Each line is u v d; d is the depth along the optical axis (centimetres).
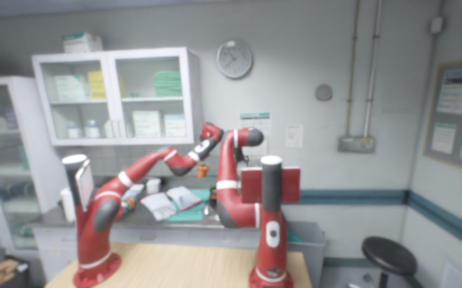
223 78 169.7
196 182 190.1
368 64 159.4
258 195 82.3
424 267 165.2
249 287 87.5
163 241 137.7
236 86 170.4
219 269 97.7
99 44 156.3
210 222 133.4
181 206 150.9
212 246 135.7
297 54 161.5
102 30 168.2
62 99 150.5
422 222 166.4
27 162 152.1
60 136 157.2
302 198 185.8
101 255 94.1
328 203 185.3
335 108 168.5
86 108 150.6
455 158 137.3
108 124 152.2
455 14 137.1
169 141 150.9
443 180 147.7
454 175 139.7
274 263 80.5
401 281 182.1
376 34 152.4
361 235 192.4
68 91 148.8
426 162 161.7
